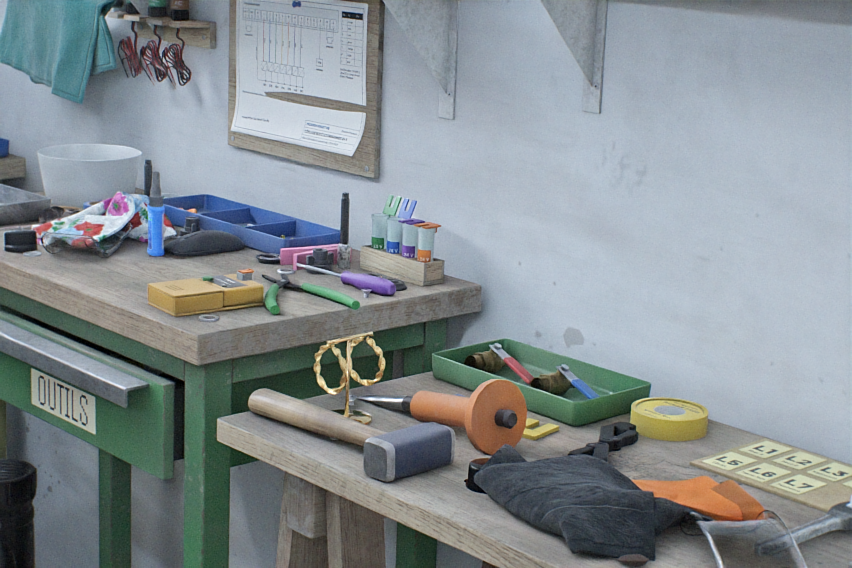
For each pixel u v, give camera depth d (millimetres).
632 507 1514
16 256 2200
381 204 2306
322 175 2394
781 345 1835
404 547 2218
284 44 2402
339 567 1750
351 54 2294
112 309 1984
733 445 1806
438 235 2227
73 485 3038
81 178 2514
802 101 1776
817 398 1809
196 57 2588
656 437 1815
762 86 1812
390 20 2245
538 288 2101
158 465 1973
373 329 2033
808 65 1765
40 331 2148
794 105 1784
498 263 2149
